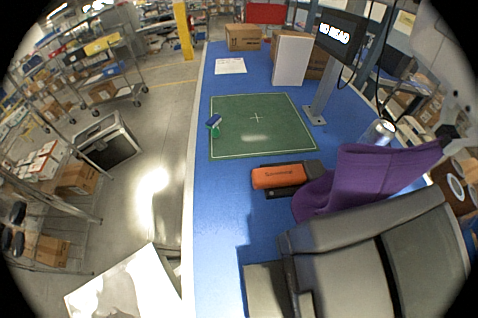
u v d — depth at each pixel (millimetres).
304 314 107
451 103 68
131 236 1037
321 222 125
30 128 1685
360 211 129
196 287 220
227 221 285
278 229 275
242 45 793
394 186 140
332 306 96
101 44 1202
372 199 164
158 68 2823
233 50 812
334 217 127
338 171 166
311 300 114
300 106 488
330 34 257
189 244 262
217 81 589
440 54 60
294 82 557
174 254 457
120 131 1181
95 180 1113
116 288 291
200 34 3555
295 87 562
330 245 115
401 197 134
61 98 2677
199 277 230
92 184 1072
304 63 489
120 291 288
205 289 219
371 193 159
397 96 2131
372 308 89
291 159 364
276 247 248
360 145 147
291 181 290
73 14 5469
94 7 7497
